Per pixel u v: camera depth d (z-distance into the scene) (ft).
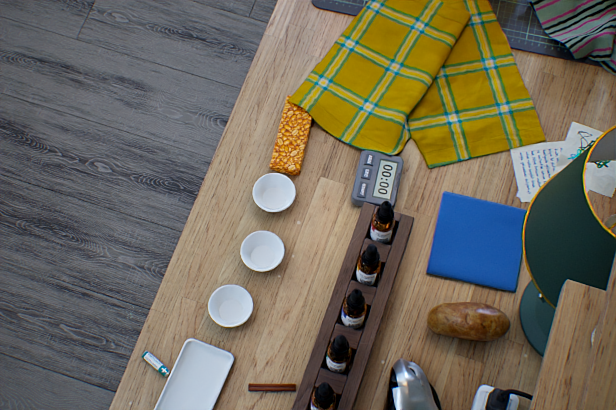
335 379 5.138
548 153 5.720
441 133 5.755
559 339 3.768
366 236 5.467
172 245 8.693
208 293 5.419
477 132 5.759
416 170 5.682
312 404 5.011
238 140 5.740
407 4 6.025
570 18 6.011
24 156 8.980
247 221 5.567
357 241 5.402
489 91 5.852
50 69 9.291
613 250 4.079
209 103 9.178
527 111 5.808
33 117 9.117
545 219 4.416
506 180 5.663
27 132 9.063
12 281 8.569
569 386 3.706
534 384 5.256
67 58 9.333
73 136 9.052
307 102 5.758
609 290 2.812
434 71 5.839
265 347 5.317
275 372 5.270
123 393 5.226
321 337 5.215
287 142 5.684
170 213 8.797
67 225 8.751
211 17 9.498
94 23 9.466
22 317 8.458
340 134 5.746
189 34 9.431
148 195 8.855
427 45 5.909
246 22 9.481
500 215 5.560
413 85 5.800
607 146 4.538
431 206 5.605
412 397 4.992
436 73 5.850
